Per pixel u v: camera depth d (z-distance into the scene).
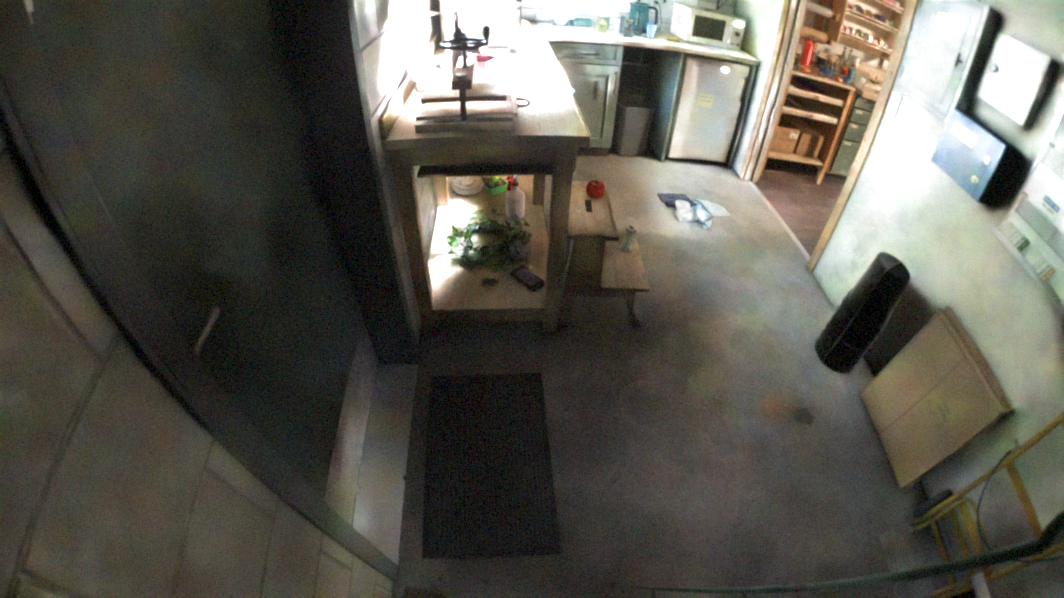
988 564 0.093
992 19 0.700
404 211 1.429
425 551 1.231
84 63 0.300
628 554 1.229
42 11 0.211
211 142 0.617
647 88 3.174
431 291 1.745
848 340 1.593
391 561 1.131
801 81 2.810
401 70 1.430
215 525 0.411
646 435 1.539
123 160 0.410
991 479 0.890
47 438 0.196
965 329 1.117
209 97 0.588
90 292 0.260
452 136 1.236
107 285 0.273
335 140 1.059
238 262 0.739
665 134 2.912
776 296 2.070
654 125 3.119
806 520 1.246
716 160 3.068
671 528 1.283
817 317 1.964
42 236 0.202
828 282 2.060
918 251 1.378
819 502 1.288
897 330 1.526
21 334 0.181
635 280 1.762
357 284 1.434
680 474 1.422
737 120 2.843
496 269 1.948
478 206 2.311
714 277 2.162
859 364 1.738
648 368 1.757
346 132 1.046
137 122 0.424
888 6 2.227
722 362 1.773
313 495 0.691
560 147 1.284
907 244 1.445
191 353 0.400
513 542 1.261
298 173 0.991
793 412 1.578
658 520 1.306
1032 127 0.695
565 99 1.481
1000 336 0.935
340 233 1.279
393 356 1.719
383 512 1.315
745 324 1.930
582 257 1.652
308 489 0.674
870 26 2.503
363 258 1.355
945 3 0.859
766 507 1.303
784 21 2.064
